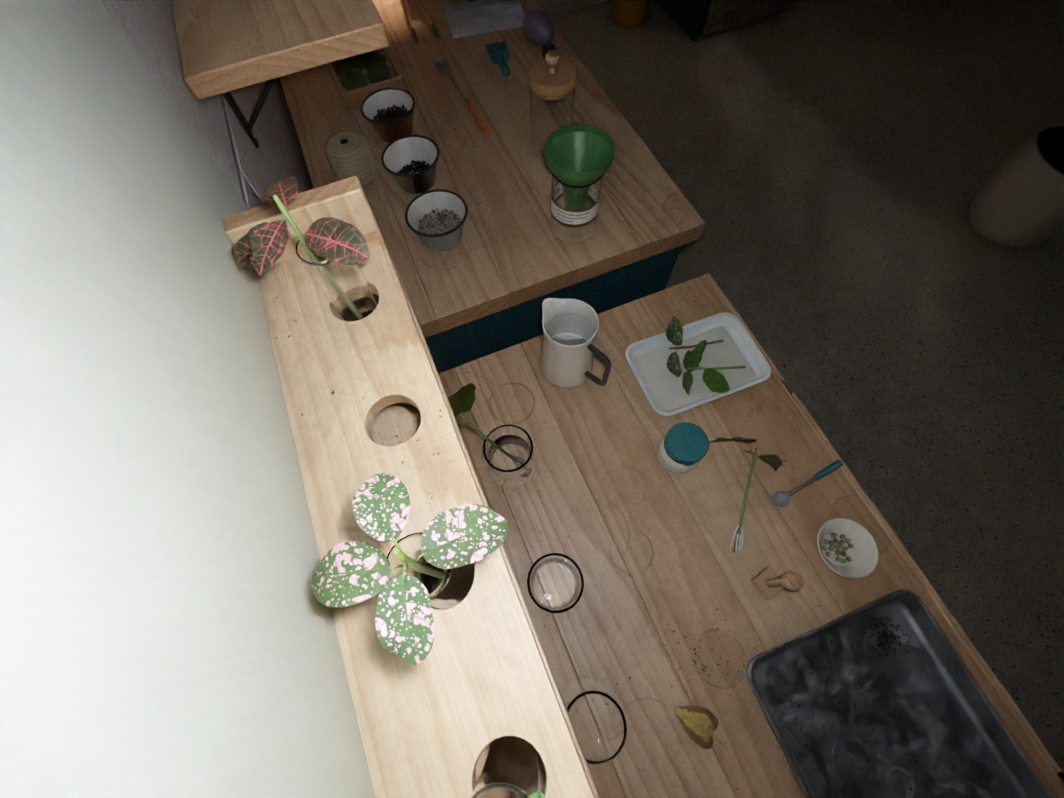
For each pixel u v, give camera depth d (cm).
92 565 12.7
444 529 19.8
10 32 17.7
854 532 63.6
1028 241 180.4
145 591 14.1
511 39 103.4
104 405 15.3
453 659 24.9
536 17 96.8
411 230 82.0
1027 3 256.6
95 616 12.2
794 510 66.7
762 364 74.2
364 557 19.5
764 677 58.5
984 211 183.6
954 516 148.3
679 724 57.0
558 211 74.7
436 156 82.5
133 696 12.3
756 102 229.4
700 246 194.7
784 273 187.9
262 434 26.2
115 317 17.6
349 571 19.4
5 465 11.4
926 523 147.8
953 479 153.0
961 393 165.0
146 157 25.1
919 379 167.6
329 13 42.8
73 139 19.2
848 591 62.3
